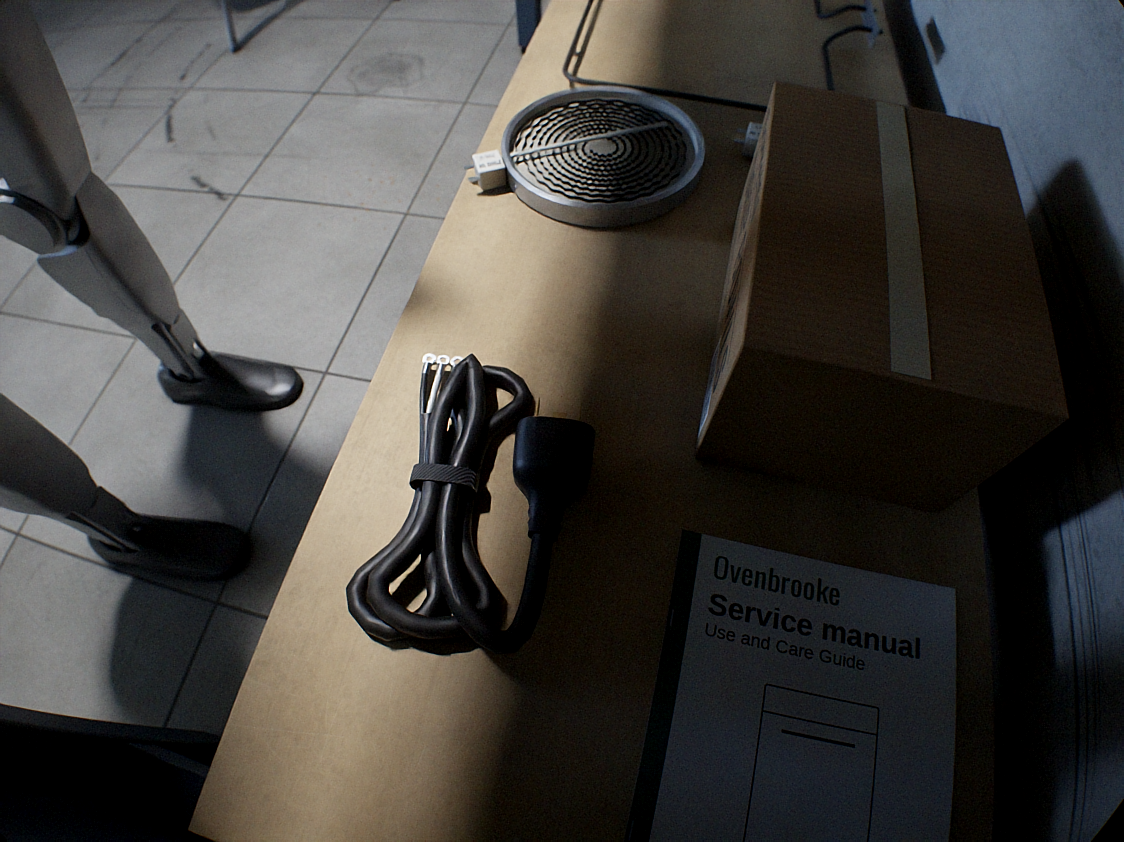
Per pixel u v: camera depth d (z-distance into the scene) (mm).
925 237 395
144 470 757
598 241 621
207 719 600
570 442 440
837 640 408
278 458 761
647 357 543
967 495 464
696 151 658
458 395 500
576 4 895
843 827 347
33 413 809
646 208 615
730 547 446
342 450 503
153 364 846
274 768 379
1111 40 402
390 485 486
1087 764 332
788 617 418
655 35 838
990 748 367
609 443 499
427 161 1059
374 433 511
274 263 941
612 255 610
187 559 662
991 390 331
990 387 332
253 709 399
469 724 393
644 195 630
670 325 561
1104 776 309
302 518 717
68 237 524
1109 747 316
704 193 655
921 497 441
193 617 657
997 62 619
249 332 870
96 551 661
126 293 596
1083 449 420
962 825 344
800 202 414
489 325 568
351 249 951
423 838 357
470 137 1092
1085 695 358
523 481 439
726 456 471
